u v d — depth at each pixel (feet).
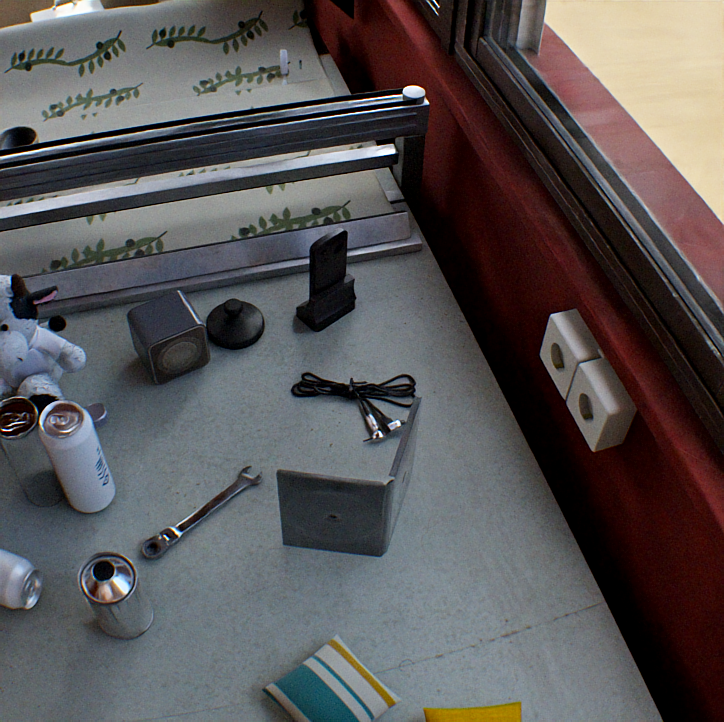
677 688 3.149
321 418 3.824
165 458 3.617
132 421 3.751
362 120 4.654
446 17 4.851
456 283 5.174
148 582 3.167
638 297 3.397
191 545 3.309
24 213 4.417
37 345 3.680
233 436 3.727
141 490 3.487
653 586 3.304
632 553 3.462
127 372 3.959
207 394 3.892
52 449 3.053
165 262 4.320
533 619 3.120
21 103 5.603
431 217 5.429
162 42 6.041
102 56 5.916
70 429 3.072
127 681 2.837
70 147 4.326
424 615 3.130
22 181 4.225
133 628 2.932
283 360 4.065
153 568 3.216
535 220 3.885
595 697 2.860
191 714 2.763
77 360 3.698
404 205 4.948
